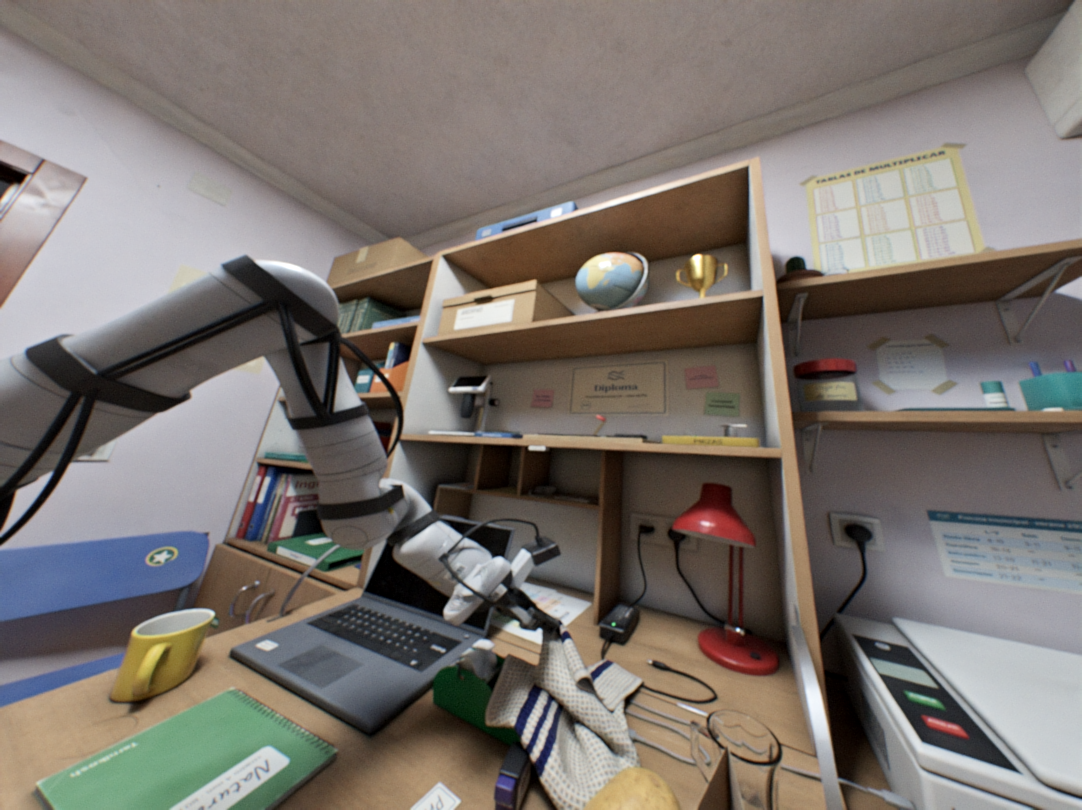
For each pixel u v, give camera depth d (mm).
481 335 906
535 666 457
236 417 1214
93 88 980
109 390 234
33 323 872
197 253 1152
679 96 986
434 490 1006
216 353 264
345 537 356
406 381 983
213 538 1142
